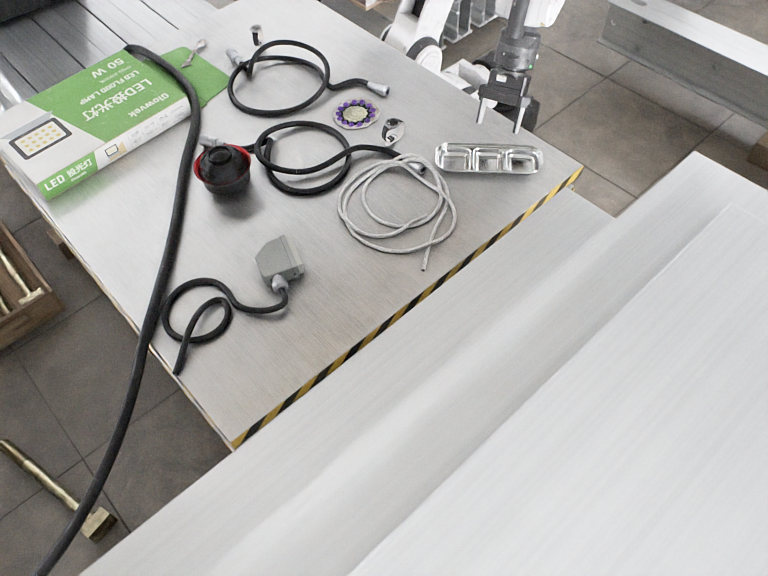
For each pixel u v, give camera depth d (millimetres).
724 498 684
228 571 689
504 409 782
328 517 717
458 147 1529
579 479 703
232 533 907
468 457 749
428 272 1339
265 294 1326
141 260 1395
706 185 978
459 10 2799
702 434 726
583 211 1223
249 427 1159
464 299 1119
